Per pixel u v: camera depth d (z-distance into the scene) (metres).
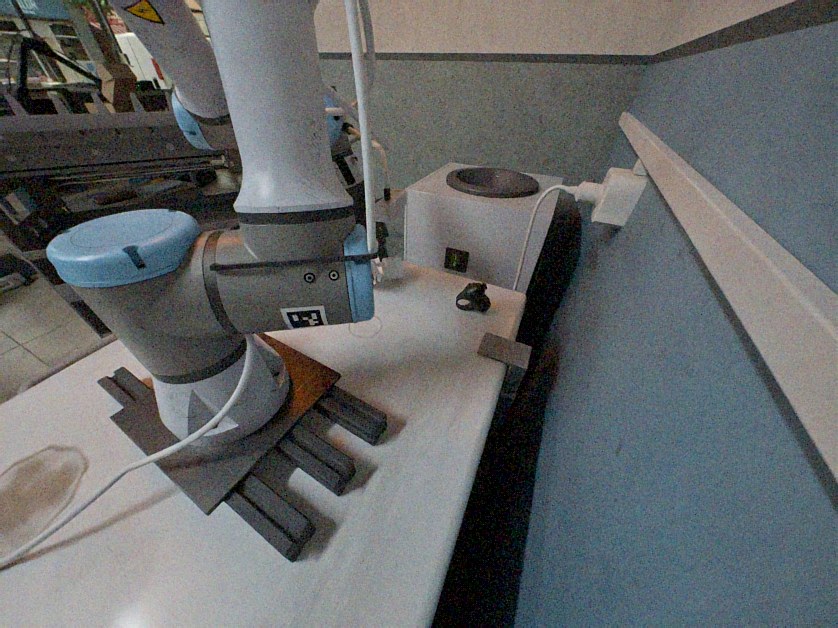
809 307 0.104
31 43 1.891
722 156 0.227
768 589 0.101
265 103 0.174
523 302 0.558
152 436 0.299
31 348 1.559
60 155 0.793
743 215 0.173
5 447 0.322
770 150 0.175
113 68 2.147
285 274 0.211
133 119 0.777
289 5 0.162
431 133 0.964
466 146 0.941
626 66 0.686
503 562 0.471
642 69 0.678
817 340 0.097
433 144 0.981
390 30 0.848
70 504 0.282
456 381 0.408
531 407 0.702
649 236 0.323
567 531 0.277
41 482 0.295
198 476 0.271
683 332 0.202
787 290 0.115
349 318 0.245
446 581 0.883
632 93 0.708
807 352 0.099
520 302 0.555
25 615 0.224
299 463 0.295
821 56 0.158
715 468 0.140
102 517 0.275
